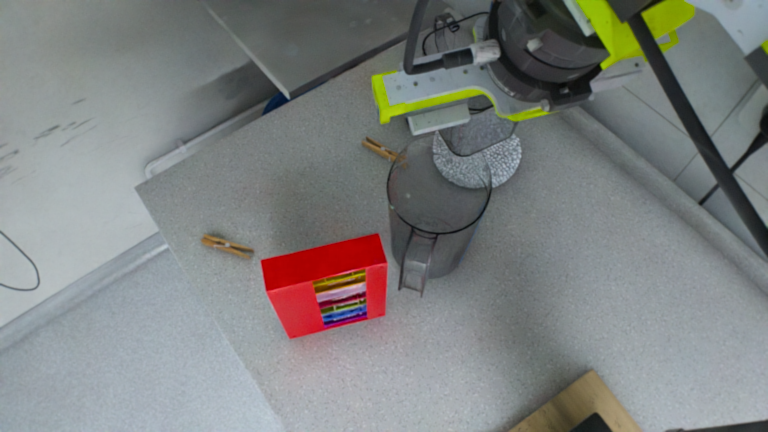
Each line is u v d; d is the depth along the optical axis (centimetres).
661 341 59.6
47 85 104.5
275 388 56.8
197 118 139.8
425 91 28.4
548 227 67.8
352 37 87.2
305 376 57.5
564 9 18.7
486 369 58.0
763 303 62.0
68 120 114.0
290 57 84.5
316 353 58.9
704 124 62.9
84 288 158.0
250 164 72.9
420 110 30.8
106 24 103.8
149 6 107.3
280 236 66.9
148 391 144.6
